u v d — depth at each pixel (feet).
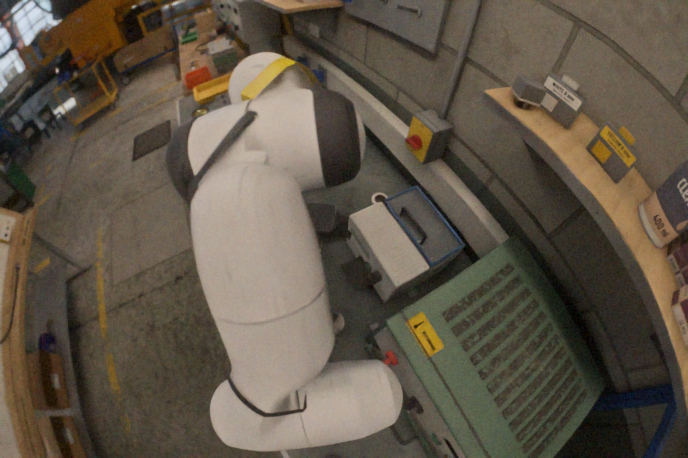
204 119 0.741
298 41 3.793
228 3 3.920
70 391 3.061
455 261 2.475
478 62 1.419
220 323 0.625
